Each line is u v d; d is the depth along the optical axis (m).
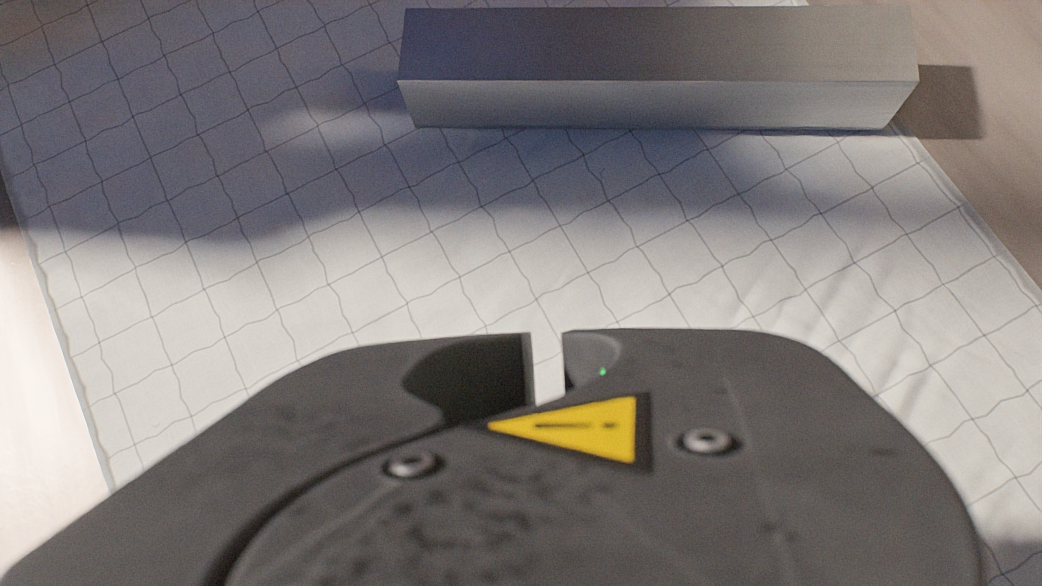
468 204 0.308
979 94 0.308
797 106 0.290
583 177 0.308
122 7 0.353
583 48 0.285
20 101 0.340
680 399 0.067
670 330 0.106
